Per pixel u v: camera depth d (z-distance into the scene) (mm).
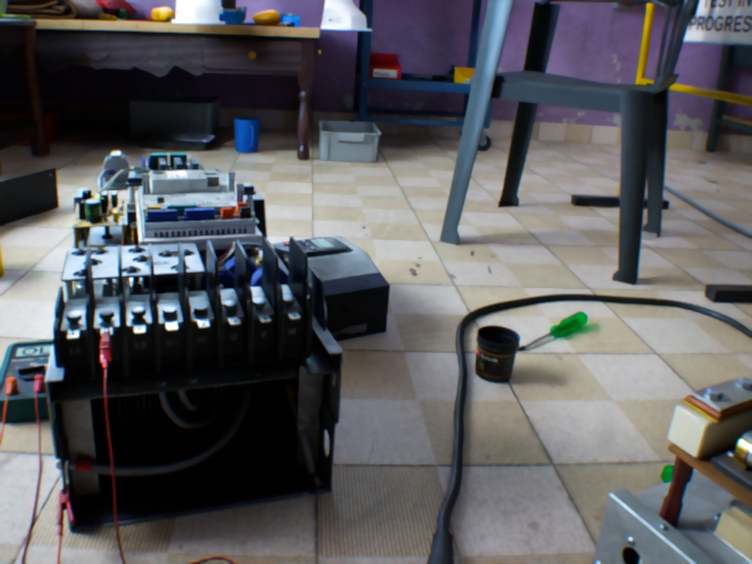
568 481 773
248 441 819
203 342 677
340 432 857
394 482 763
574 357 1090
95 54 2462
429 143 3182
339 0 2613
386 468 788
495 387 986
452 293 1344
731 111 3467
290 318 688
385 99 3381
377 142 2614
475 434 865
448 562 615
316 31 2448
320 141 2693
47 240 1533
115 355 651
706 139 3501
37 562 608
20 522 658
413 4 3245
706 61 3381
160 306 698
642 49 1985
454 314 1242
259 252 891
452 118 3415
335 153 2620
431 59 3329
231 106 3360
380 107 3392
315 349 743
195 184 983
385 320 1149
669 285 1442
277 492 729
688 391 989
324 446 760
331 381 729
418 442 843
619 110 1413
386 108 3395
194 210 867
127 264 763
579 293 1374
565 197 2226
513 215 1962
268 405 906
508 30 3299
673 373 1045
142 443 801
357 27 2600
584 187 2399
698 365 1074
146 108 2917
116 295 753
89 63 2471
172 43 2463
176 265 758
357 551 654
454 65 3161
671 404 951
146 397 907
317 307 755
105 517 671
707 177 2740
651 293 1390
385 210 1945
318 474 751
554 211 2034
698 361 1088
